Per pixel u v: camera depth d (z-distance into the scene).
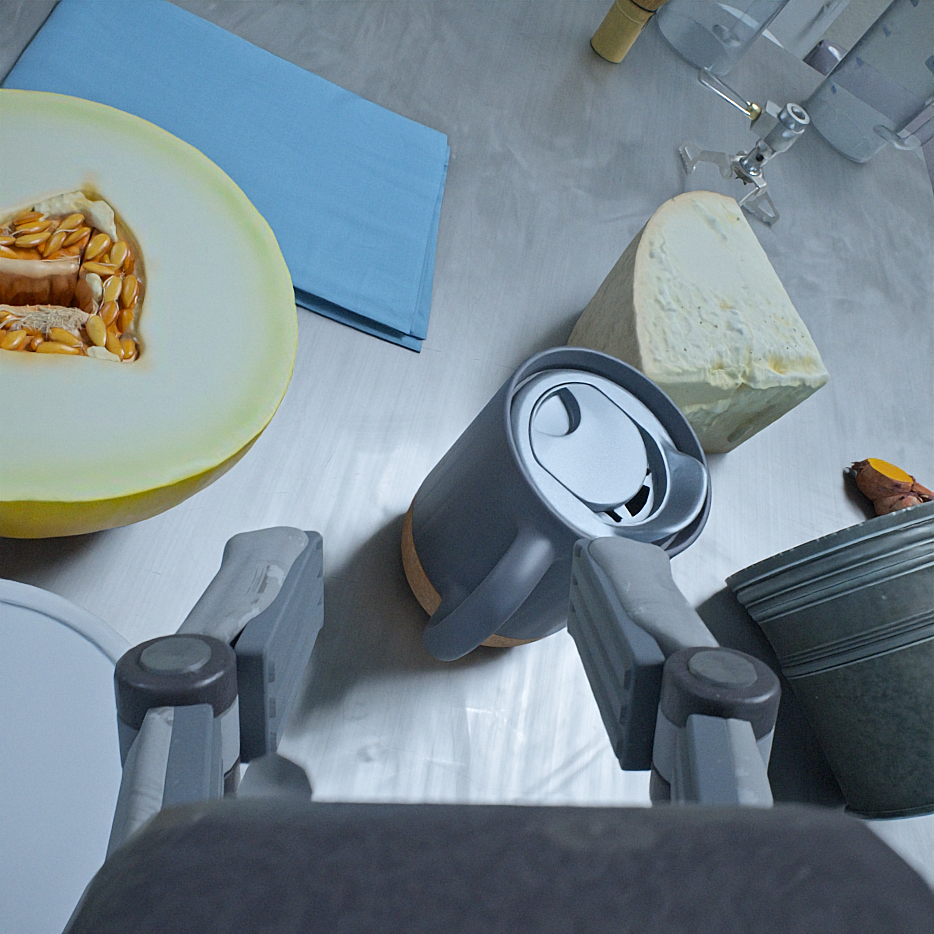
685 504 0.288
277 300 0.282
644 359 0.375
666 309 0.395
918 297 0.698
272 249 0.292
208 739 0.076
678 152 0.636
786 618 0.376
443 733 0.326
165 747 0.074
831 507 0.506
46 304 0.265
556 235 0.516
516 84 0.580
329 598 0.332
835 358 0.592
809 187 0.708
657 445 0.308
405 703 0.325
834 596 0.357
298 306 0.397
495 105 0.556
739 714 0.084
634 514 0.336
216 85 0.437
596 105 0.615
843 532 0.353
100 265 0.261
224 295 0.273
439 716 0.329
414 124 0.497
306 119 0.456
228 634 0.094
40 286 0.257
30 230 0.254
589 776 0.345
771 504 0.482
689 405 0.412
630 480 0.292
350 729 0.310
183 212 0.282
